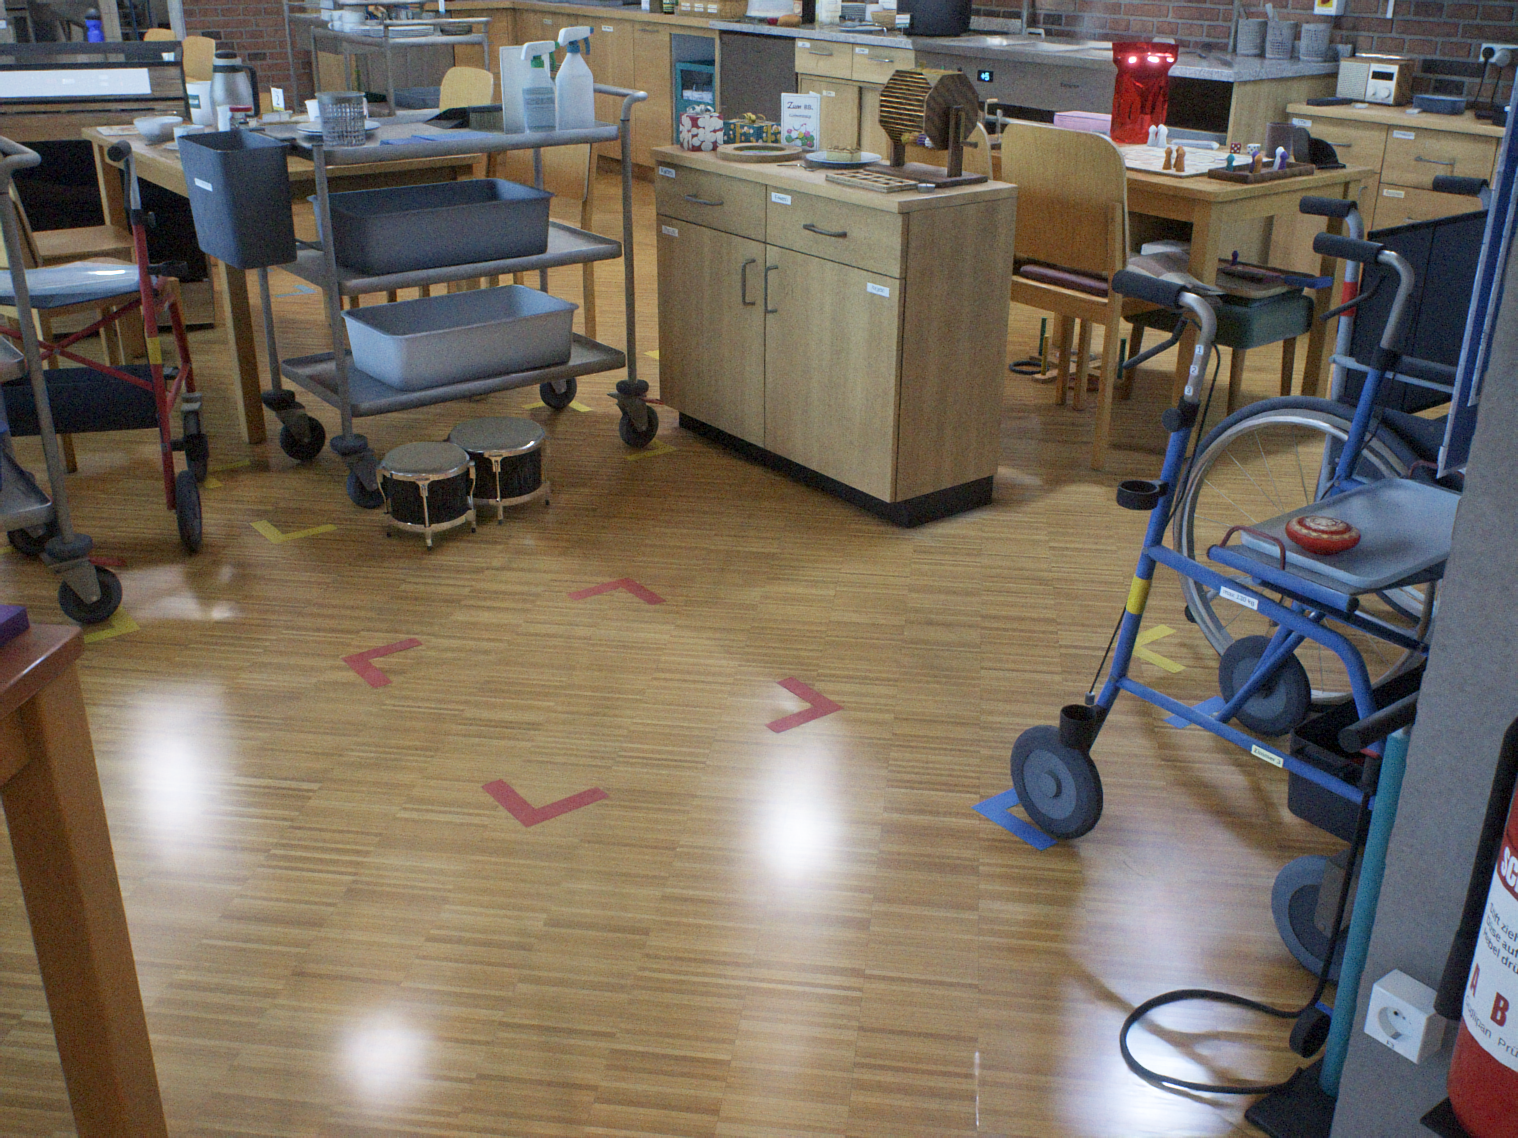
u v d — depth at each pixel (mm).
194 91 4797
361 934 2196
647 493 3881
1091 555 3527
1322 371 4434
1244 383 4850
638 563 3461
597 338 5298
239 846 2400
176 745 2689
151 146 4394
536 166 4244
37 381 2911
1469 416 1582
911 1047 1986
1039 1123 1862
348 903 2264
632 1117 1866
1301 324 4410
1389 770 1710
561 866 2357
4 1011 2036
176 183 4218
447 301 4127
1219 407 4608
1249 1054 1979
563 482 3951
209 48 6251
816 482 3923
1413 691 2324
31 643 1388
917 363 3505
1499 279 1489
